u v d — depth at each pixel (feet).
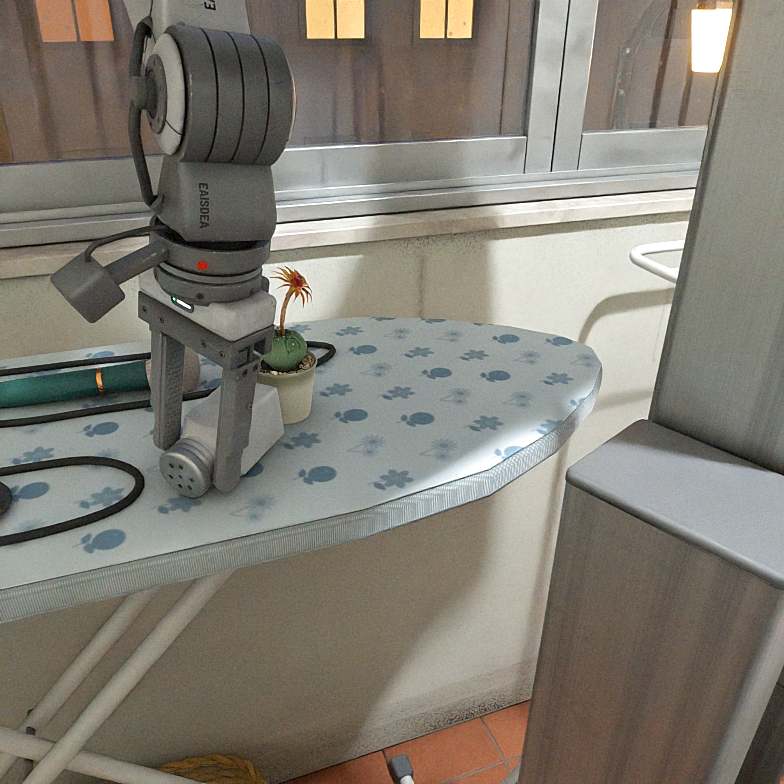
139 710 3.364
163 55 1.109
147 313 1.446
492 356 2.318
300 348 1.858
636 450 0.862
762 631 0.706
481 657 4.124
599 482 0.803
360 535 1.631
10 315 2.348
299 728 3.839
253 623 3.366
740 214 0.769
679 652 0.790
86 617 3.011
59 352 2.319
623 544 0.798
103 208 2.460
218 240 1.252
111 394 2.070
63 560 1.445
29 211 2.387
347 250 2.670
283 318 1.840
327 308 2.750
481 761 4.122
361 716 3.981
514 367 2.248
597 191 3.059
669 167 3.226
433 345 2.390
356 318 2.593
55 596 1.416
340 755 4.079
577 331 3.250
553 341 2.428
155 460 1.769
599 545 0.825
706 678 0.774
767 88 0.709
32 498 1.627
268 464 1.759
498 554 3.761
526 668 4.338
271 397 1.745
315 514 1.586
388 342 2.409
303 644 3.551
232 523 1.556
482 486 1.757
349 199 2.696
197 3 1.209
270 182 1.269
